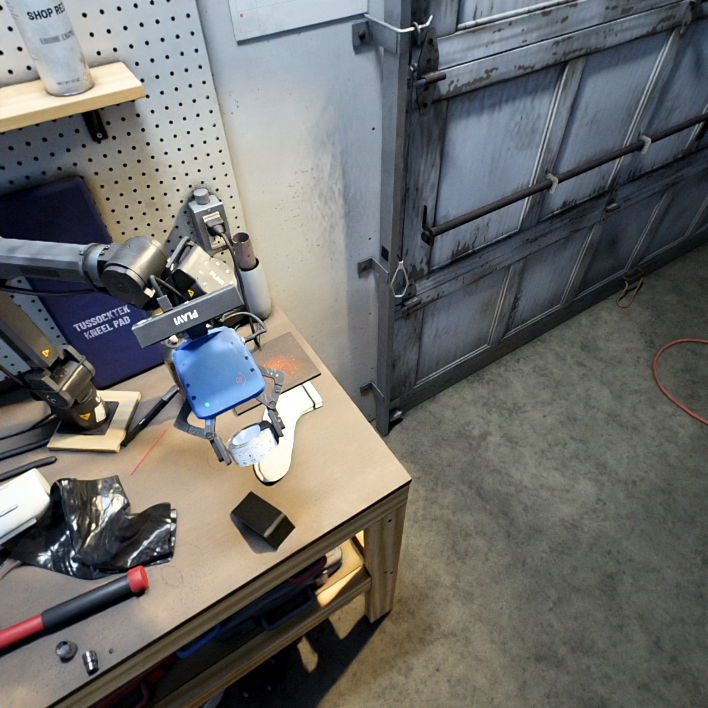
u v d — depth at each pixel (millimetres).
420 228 1433
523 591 1683
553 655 1560
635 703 1477
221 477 947
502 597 1672
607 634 1595
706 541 1780
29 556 841
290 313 1424
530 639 1590
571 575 1713
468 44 1117
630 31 1380
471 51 1133
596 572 1718
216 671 1122
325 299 1467
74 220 870
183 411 656
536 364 2321
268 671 1511
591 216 1941
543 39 1227
